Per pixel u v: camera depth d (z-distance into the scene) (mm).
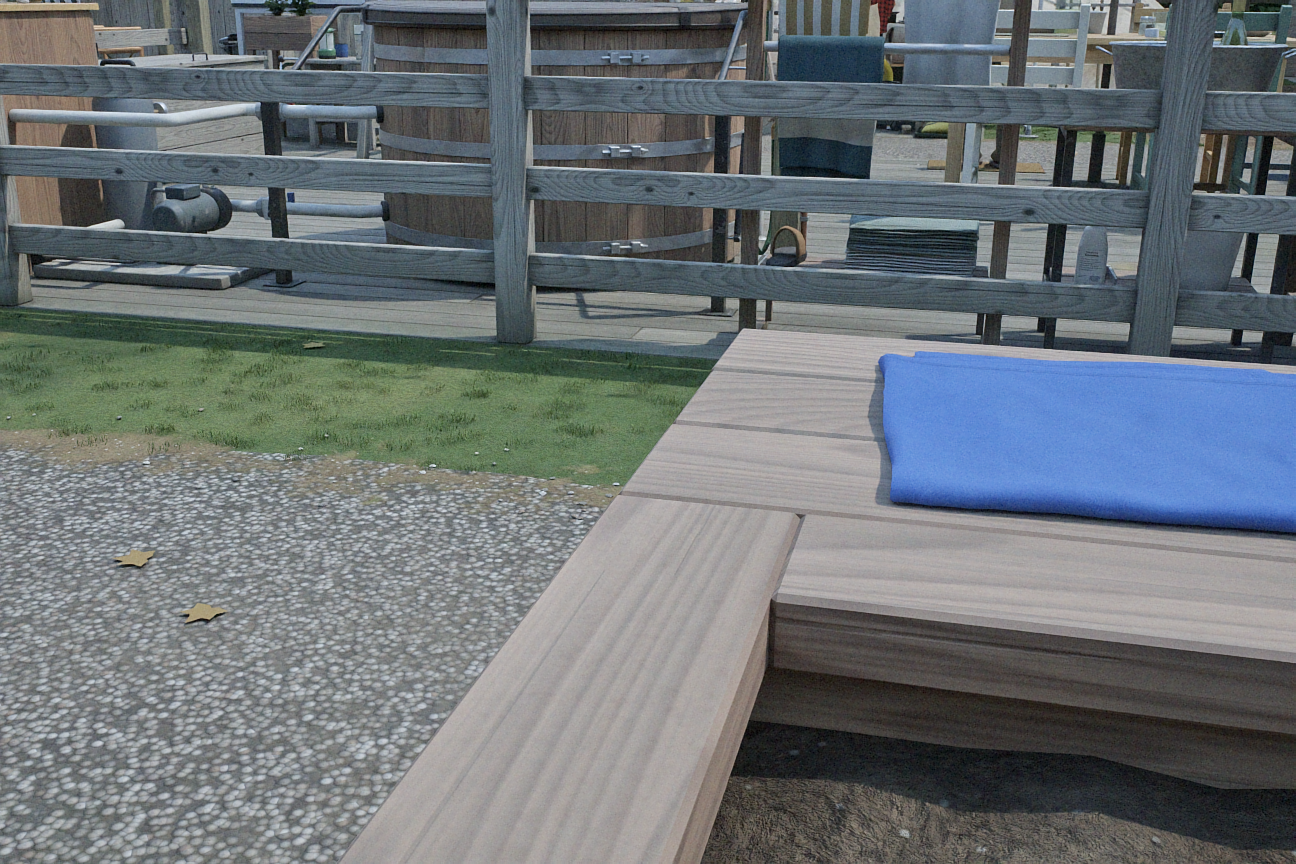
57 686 1758
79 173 3687
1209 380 559
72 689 1750
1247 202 2949
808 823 349
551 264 3416
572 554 394
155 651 1853
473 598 2022
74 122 4047
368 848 258
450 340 3526
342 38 12634
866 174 3254
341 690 1753
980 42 3234
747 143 3289
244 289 4098
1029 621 353
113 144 4336
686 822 269
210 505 2380
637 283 3373
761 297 3302
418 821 266
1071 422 503
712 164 4214
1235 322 3036
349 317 3753
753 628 350
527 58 3290
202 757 1597
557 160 3955
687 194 3267
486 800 273
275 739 1637
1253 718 344
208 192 4369
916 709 384
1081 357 612
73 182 4418
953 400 527
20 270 3864
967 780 370
